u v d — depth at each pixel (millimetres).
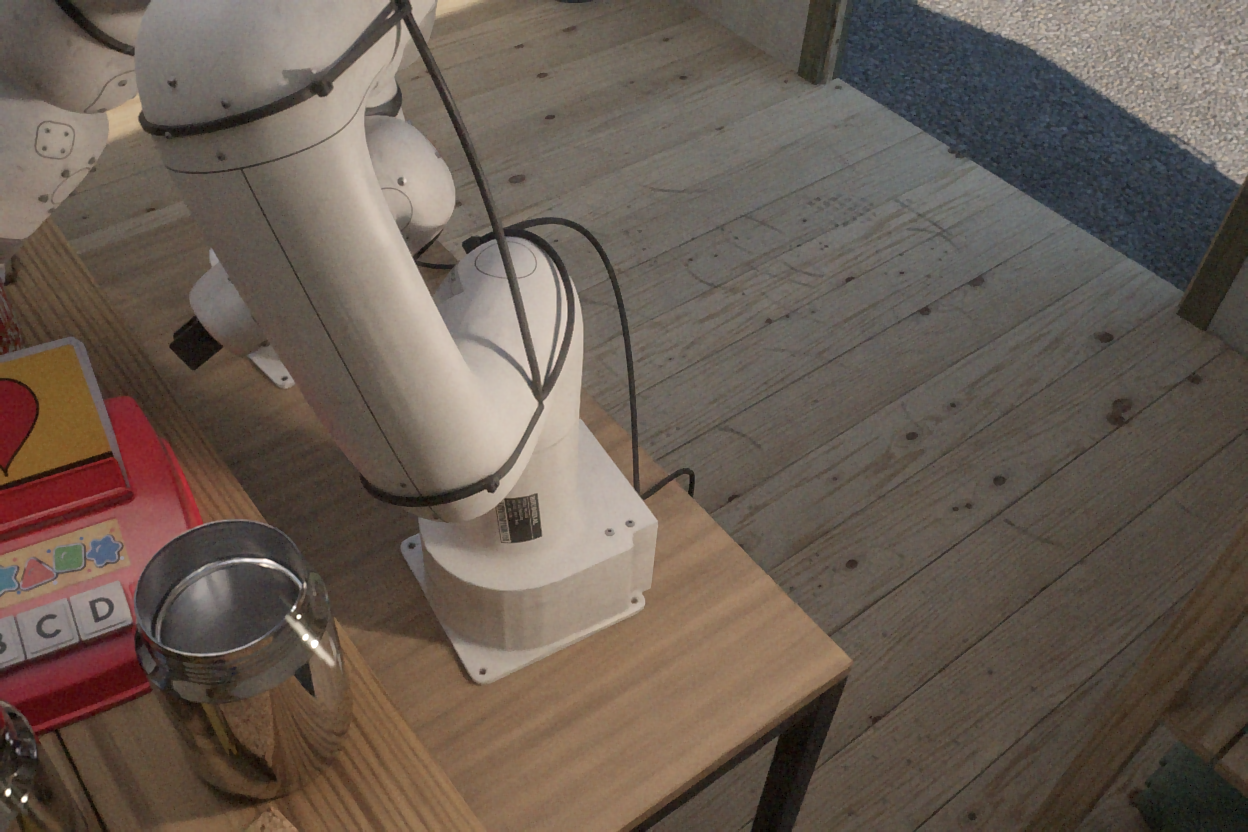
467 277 583
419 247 665
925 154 2612
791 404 2050
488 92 2708
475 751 708
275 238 427
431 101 2671
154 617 533
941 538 1857
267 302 455
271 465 856
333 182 417
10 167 582
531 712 727
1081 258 2376
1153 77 2900
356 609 774
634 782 698
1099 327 2229
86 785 588
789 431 2005
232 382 913
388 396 479
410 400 481
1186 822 1341
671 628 775
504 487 541
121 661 612
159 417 761
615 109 2681
